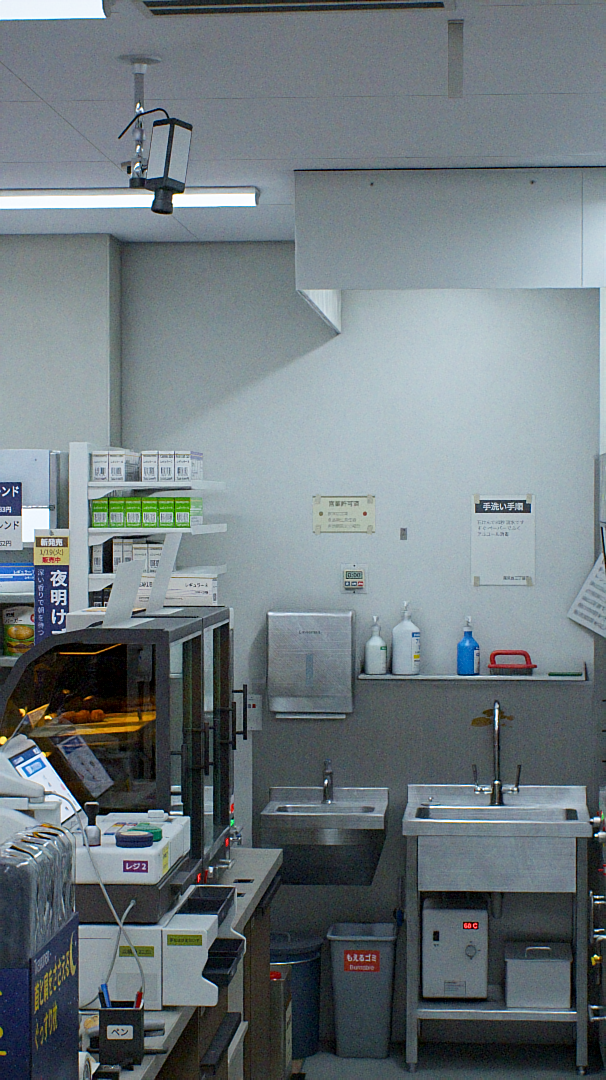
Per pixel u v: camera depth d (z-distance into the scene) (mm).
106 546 7037
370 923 7905
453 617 7896
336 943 7674
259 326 7935
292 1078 7415
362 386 7910
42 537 6941
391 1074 7472
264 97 5133
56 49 4590
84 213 7175
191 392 7958
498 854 7451
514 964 7521
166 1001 4660
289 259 7924
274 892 6640
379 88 5022
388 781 7922
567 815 7767
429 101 5184
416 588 7905
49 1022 3468
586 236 6182
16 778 4772
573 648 7865
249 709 7952
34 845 3480
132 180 4675
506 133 5632
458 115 5371
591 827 7419
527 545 7870
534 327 7859
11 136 5674
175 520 6933
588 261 6182
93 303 7709
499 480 7877
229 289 7942
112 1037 4216
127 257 7969
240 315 7940
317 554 7931
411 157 6019
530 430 7866
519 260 6197
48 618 6944
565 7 4205
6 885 3350
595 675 7859
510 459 7873
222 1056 5370
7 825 4702
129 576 5546
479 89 5035
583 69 4804
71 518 6937
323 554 7929
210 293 7948
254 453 7943
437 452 7892
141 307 7968
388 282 6226
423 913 7601
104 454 6953
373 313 7903
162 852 4739
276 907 7960
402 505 7905
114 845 4733
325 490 7926
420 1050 7800
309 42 4522
